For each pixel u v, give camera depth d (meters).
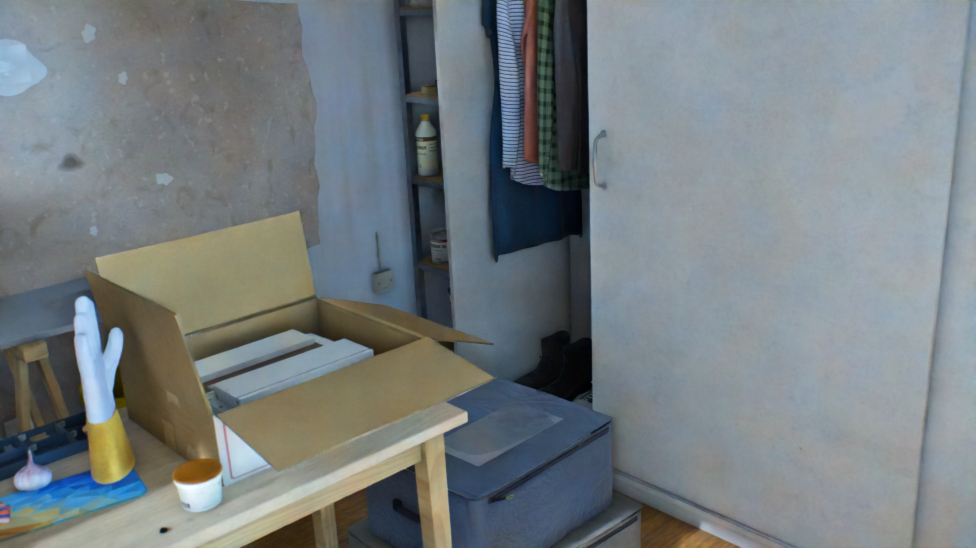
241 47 3.136
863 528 2.312
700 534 2.696
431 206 3.847
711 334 2.507
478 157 3.223
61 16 2.731
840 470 2.320
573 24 2.763
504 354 3.510
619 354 2.773
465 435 2.330
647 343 2.682
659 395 2.697
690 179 2.434
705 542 2.658
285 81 3.274
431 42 3.681
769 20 2.163
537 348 3.633
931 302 2.048
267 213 3.328
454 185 3.172
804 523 2.438
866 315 2.167
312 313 2.156
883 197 2.069
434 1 2.970
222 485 1.623
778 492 2.474
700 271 2.483
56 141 2.790
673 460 2.720
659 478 2.778
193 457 1.693
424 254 3.872
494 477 2.136
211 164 3.145
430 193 3.829
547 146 2.925
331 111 3.427
